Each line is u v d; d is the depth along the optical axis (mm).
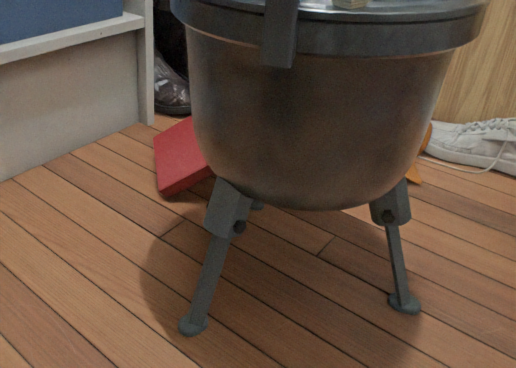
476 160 872
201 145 509
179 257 655
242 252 667
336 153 423
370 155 429
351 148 421
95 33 828
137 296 593
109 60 901
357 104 400
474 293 609
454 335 552
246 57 406
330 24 355
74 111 875
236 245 679
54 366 506
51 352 521
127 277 621
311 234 704
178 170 758
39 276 619
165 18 1158
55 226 707
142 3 894
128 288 604
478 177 851
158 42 1203
